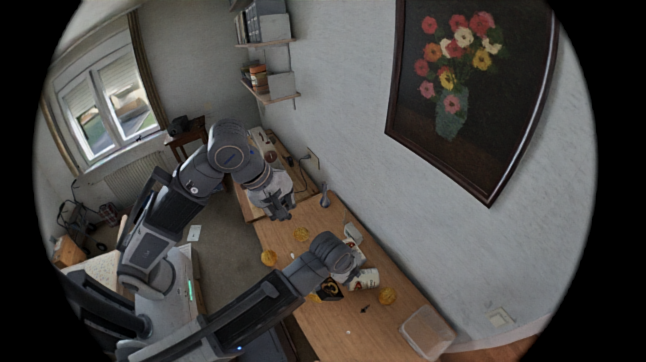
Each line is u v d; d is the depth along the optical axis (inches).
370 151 26.25
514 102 8.07
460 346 15.65
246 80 51.20
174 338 7.57
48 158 31.78
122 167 64.11
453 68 11.60
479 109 10.92
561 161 5.55
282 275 11.70
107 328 6.77
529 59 5.81
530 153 7.98
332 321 21.57
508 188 10.27
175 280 17.56
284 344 33.95
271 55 48.78
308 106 39.29
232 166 10.48
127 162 66.96
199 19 55.68
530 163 8.11
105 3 19.79
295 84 38.24
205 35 60.95
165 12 46.05
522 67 6.55
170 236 11.49
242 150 10.20
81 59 31.33
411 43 14.00
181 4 47.81
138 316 12.12
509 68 7.49
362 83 22.60
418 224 21.66
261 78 42.24
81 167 49.55
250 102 88.27
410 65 15.21
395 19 13.78
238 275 57.22
